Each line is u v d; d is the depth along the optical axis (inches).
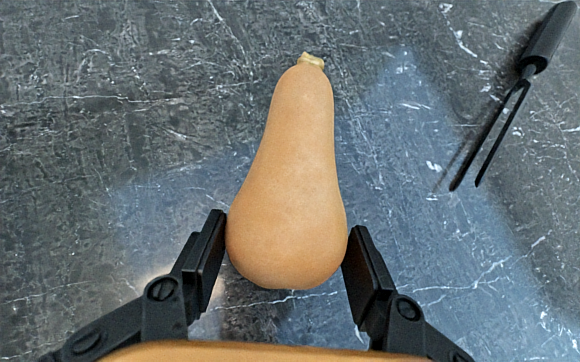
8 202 6.92
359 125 9.45
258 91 9.04
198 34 9.16
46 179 7.21
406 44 10.80
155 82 8.45
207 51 9.06
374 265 3.93
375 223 8.65
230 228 4.39
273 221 3.88
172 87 8.51
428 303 8.32
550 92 11.66
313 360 2.16
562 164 10.76
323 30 10.20
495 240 9.32
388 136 9.56
